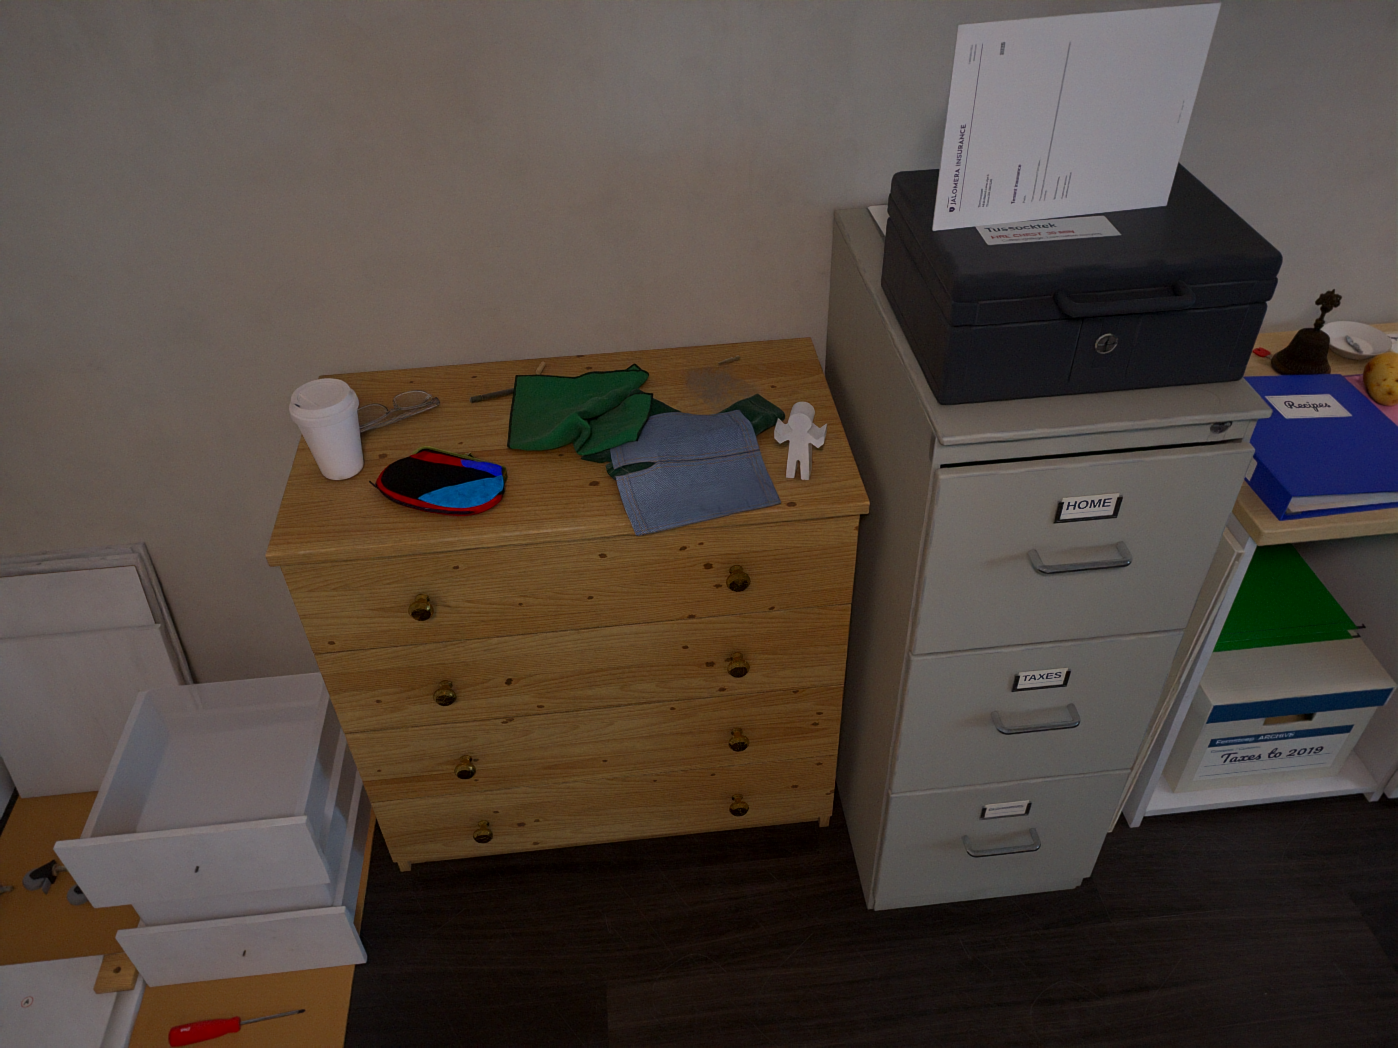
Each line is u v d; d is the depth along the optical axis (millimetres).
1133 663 1467
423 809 1797
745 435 1525
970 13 1480
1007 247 1164
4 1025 1727
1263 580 1974
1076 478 1238
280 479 1864
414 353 1732
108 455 1796
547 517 1439
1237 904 1851
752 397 1624
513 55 1453
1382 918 1825
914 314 1280
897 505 1402
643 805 1854
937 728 1516
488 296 1680
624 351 1770
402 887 1919
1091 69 1111
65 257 1570
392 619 1507
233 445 1809
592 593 1515
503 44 1443
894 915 1852
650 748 1754
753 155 1578
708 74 1496
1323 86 1600
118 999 1754
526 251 1638
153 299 1626
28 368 1678
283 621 2081
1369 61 1582
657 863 1941
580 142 1539
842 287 1617
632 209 1612
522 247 1633
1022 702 1498
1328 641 1890
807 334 1785
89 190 1511
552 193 1583
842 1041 1694
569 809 1839
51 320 1631
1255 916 1833
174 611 2035
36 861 1973
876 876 1771
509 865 1946
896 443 1379
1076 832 1732
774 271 1704
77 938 1855
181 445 1798
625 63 1475
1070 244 1165
